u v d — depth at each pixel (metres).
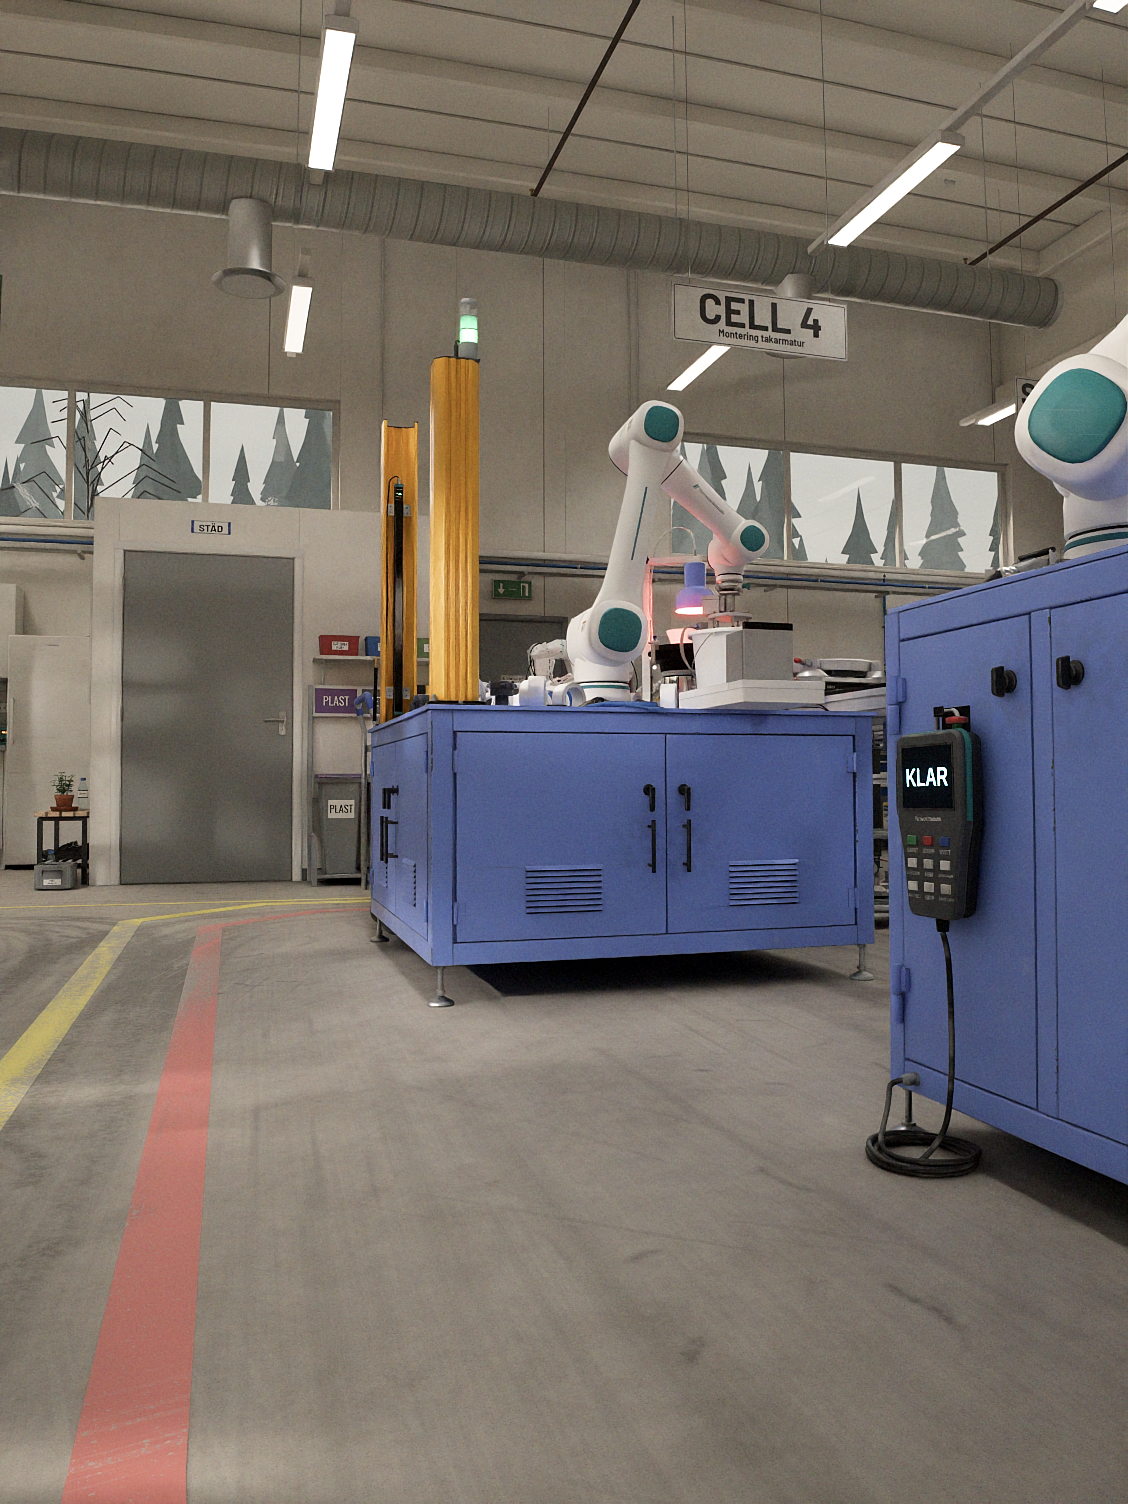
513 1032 2.705
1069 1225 1.474
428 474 9.684
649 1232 1.477
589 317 10.164
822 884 3.361
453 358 3.178
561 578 9.987
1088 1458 0.949
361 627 7.279
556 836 3.133
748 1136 1.885
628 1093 2.159
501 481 9.867
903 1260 1.376
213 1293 1.292
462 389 3.182
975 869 1.655
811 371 10.792
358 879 7.201
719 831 3.273
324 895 6.153
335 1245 1.435
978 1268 1.348
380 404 9.589
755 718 3.320
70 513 8.929
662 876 3.217
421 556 7.410
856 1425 1.013
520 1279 1.335
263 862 7.047
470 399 3.187
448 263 9.809
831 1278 1.329
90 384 9.004
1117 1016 1.407
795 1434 1.001
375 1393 1.076
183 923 4.878
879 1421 1.019
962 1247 1.412
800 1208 1.556
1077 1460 0.947
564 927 3.129
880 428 10.985
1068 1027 1.492
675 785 3.239
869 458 11.057
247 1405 1.051
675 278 10.424
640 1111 2.038
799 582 10.379
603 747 3.182
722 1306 1.260
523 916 3.097
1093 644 1.455
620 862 3.183
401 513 4.301
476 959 3.055
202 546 7.002
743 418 10.563
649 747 3.222
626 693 3.751
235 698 7.038
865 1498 0.904
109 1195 1.605
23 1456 0.958
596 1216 1.535
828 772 3.382
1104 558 1.443
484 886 3.069
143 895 6.145
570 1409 1.047
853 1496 0.907
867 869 3.407
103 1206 1.561
